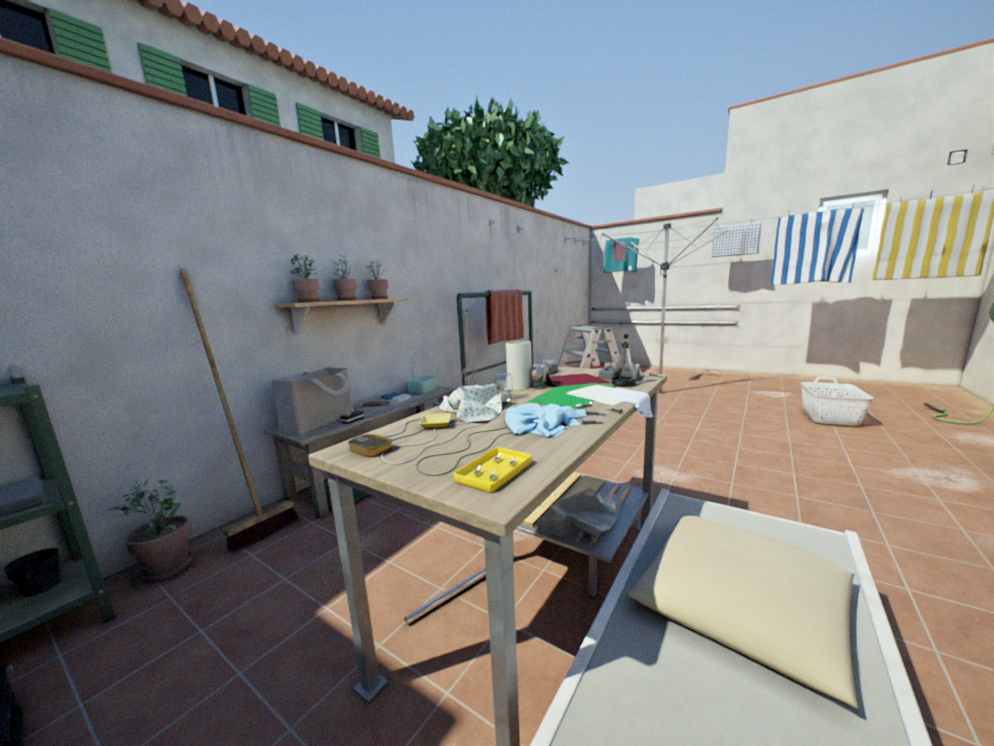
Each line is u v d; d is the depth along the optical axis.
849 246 3.793
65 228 1.486
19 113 1.371
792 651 0.778
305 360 2.322
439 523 1.969
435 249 3.131
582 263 5.610
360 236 2.551
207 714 1.096
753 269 4.729
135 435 1.713
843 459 2.477
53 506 1.297
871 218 4.156
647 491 1.788
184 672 1.225
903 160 3.861
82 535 1.359
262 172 2.032
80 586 1.423
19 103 1.369
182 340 1.819
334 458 0.943
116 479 1.675
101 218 1.563
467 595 1.490
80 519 1.351
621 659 0.866
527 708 1.076
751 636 0.821
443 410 1.299
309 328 2.324
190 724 1.072
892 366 4.228
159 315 1.741
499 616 0.741
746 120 4.464
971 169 3.637
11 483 1.386
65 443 1.540
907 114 3.782
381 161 2.598
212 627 1.392
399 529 1.933
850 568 1.108
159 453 1.789
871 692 0.775
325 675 1.196
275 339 2.167
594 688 0.805
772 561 0.972
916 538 1.703
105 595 1.424
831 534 1.259
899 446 2.631
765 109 4.352
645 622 0.959
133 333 1.675
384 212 2.689
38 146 1.413
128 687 1.184
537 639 1.288
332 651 1.276
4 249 1.372
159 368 1.759
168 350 1.780
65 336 1.512
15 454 1.437
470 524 0.694
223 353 1.963
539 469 0.838
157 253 1.716
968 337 3.875
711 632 0.868
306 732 1.040
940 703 1.044
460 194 3.315
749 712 0.748
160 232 1.717
